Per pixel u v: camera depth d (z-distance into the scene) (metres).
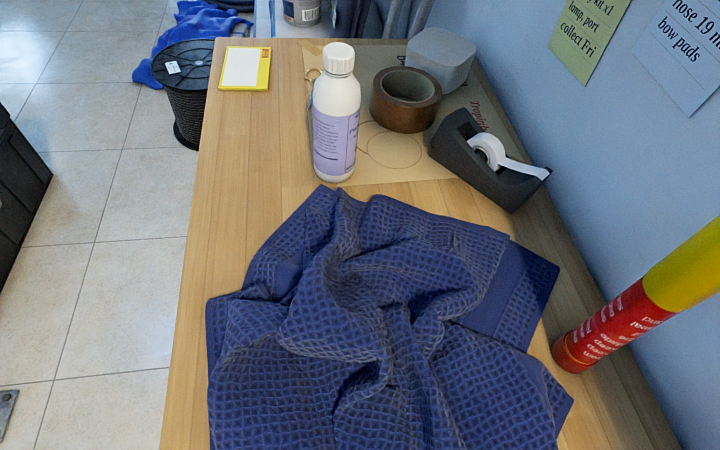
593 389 0.402
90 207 1.420
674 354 0.396
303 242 0.469
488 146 0.514
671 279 0.275
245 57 0.675
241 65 0.660
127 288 1.254
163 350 1.154
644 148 0.416
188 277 0.432
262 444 0.324
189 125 1.561
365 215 0.484
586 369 0.403
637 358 0.442
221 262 0.446
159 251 1.343
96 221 1.388
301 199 0.510
